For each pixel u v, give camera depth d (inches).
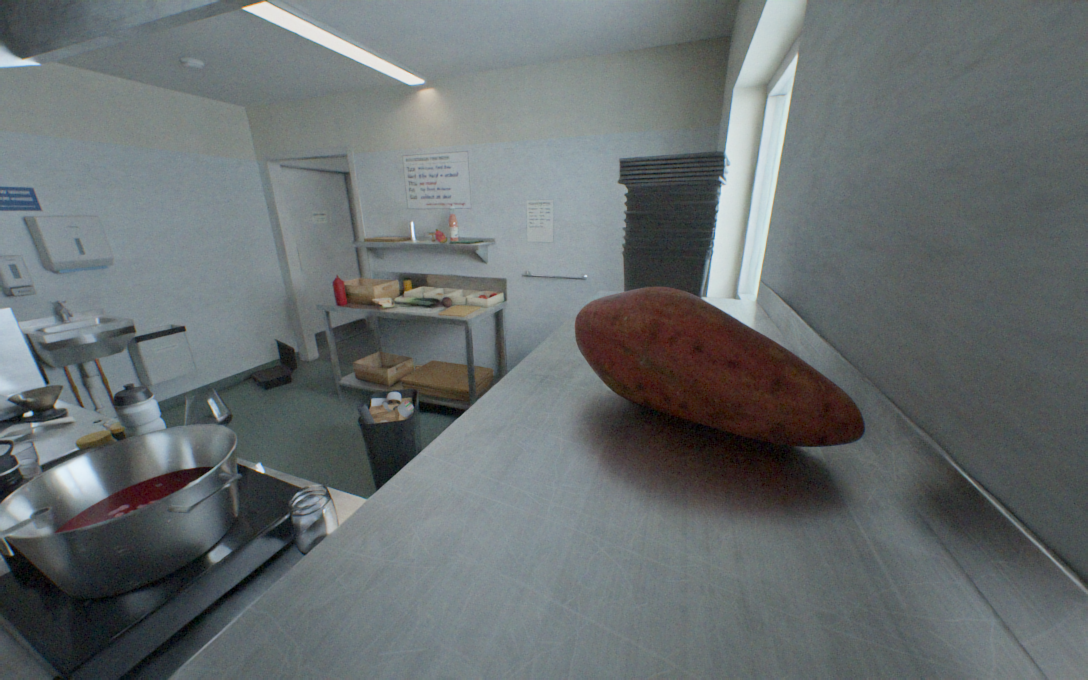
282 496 31.86
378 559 6.35
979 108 7.08
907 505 7.45
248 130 136.05
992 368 6.19
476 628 5.29
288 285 152.87
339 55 90.67
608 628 5.28
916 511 7.30
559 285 111.77
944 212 7.74
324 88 114.54
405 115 113.46
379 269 133.94
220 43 83.93
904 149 9.46
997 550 5.53
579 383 12.83
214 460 31.56
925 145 8.62
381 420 80.63
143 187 111.38
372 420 79.32
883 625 5.30
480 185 111.41
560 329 18.74
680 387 9.42
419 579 6.00
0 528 21.38
